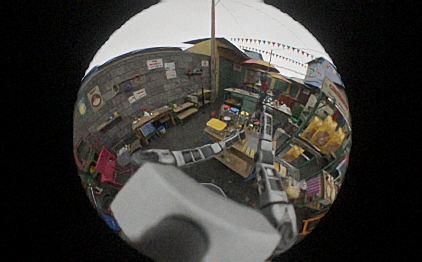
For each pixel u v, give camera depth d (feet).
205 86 9.507
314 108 0.851
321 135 0.621
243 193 3.008
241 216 0.233
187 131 6.463
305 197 1.272
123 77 2.433
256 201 2.602
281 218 0.215
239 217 0.227
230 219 0.214
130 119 4.230
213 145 1.515
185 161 0.983
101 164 1.159
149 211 0.183
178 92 6.949
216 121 2.989
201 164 4.297
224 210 0.263
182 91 7.259
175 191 0.293
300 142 1.436
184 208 0.231
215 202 0.305
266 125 1.180
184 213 0.214
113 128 3.127
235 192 3.088
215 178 3.685
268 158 0.901
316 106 0.785
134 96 3.802
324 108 2.379
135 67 2.756
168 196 0.261
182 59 5.187
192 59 5.896
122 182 2.557
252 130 2.980
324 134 0.557
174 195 0.272
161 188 0.283
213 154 1.366
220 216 0.225
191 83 7.585
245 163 3.645
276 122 7.033
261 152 0.982
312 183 1.258
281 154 3.526
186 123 7.346
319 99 0.645
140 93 4.095
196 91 7.776
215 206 0.279
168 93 6.146
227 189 3.230
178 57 4.793
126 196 0.190
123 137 4.083
